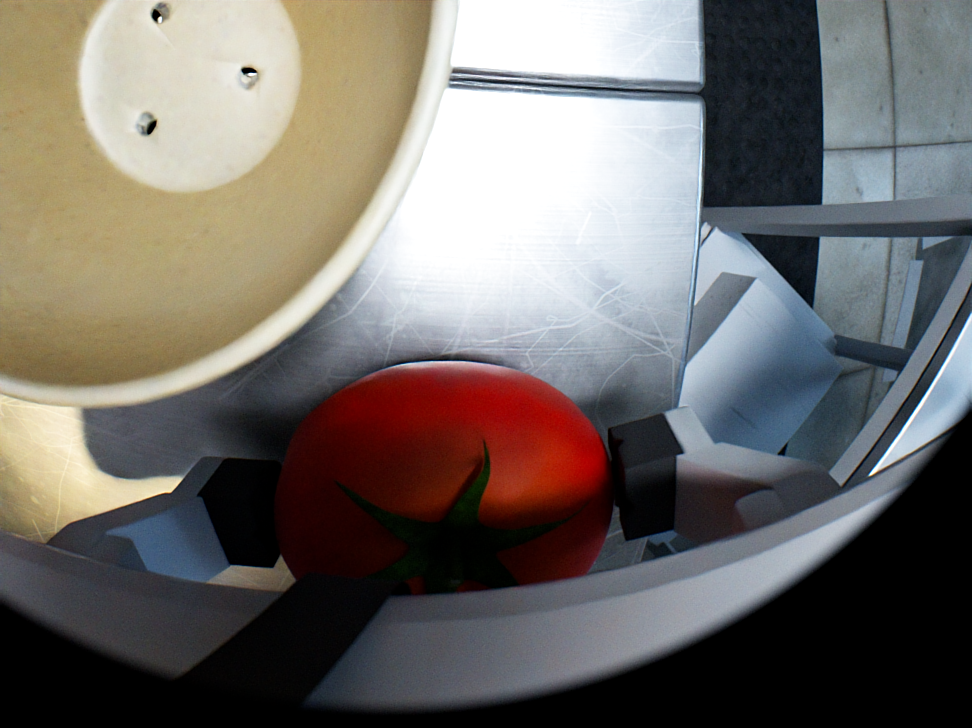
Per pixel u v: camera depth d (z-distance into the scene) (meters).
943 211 0.338
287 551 0.070
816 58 0.977
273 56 0.129
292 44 0.129
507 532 0.066
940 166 0.902
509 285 0.119
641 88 0.131
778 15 1.001
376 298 0.119
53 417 0.108
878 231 0.426
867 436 0.241
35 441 0.106
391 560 0.065
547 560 0.064
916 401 0.225
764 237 0.889
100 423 0.109
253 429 0.110
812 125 0.940
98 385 0.052
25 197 0.098
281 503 0.076
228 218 0.107
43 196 0.102
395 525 0.066
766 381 0.601
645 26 0.134
